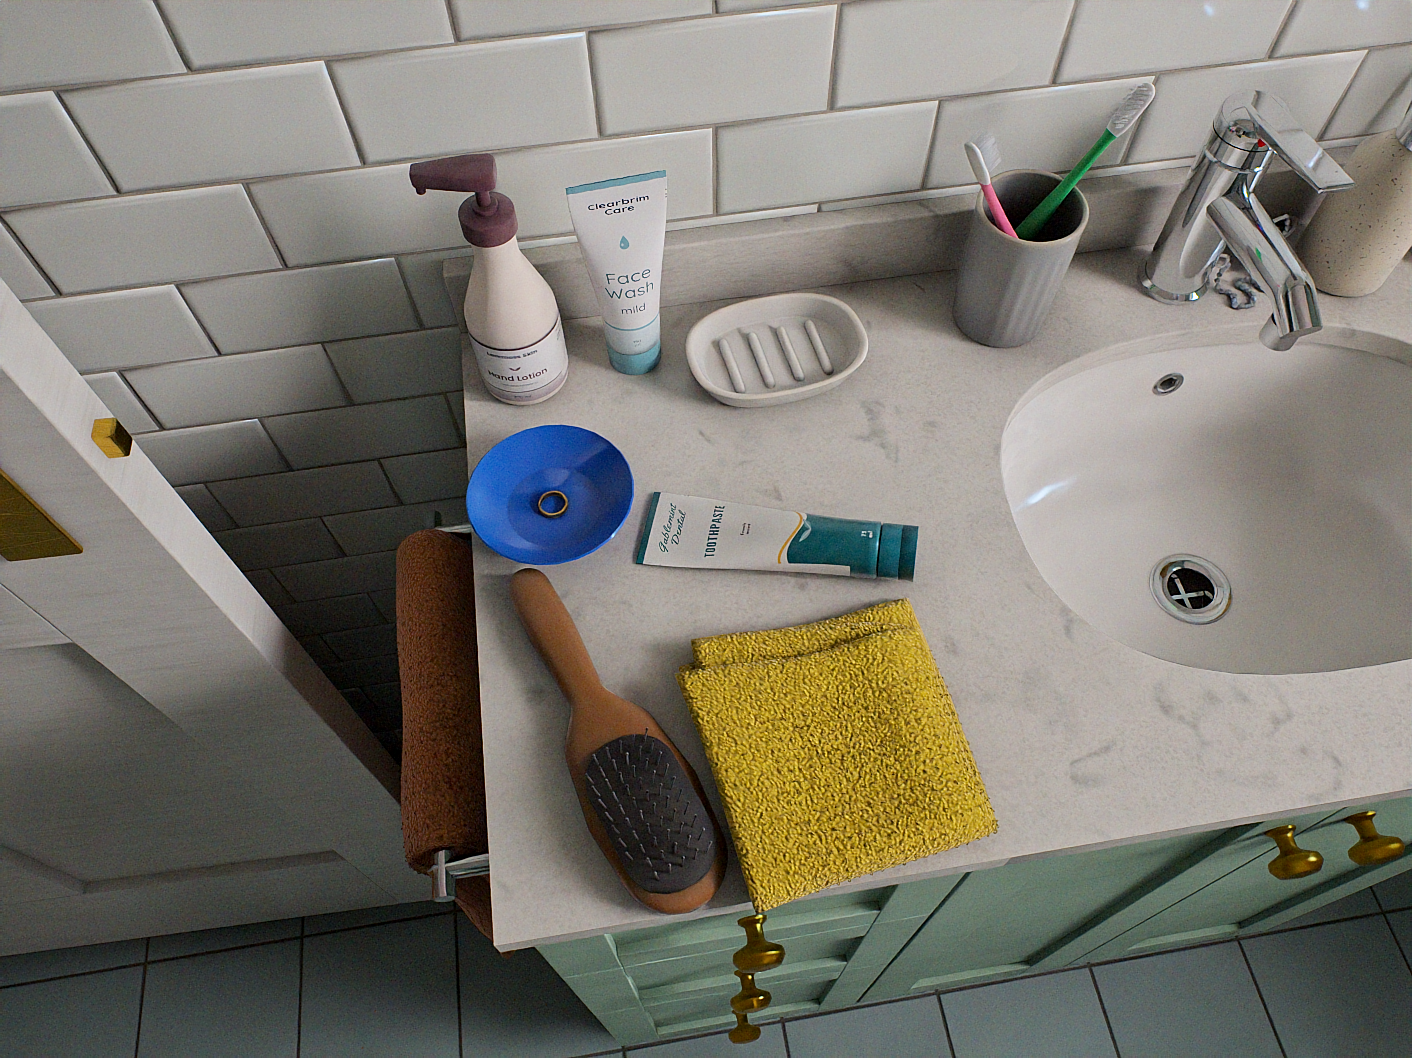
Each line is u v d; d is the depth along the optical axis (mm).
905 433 725
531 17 597
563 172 692
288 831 1112
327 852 1187
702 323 752
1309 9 677
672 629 650
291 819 1080
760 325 771
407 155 661
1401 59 724
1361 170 715
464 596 784
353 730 918
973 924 851
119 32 567
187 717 804
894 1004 1317
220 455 881
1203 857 764
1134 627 817
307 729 852
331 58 601
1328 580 833
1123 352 774
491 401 745
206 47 582
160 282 716
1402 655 783
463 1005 1324
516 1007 1322
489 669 638
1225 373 822
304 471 919
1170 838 717
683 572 671
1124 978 1329
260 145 639
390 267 737
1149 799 591
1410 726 611
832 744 590
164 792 970
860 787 577
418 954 1356
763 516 667
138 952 1362
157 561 615
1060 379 770
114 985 1342
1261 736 609
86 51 573
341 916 1382
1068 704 621
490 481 692
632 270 678
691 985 918
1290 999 1314
